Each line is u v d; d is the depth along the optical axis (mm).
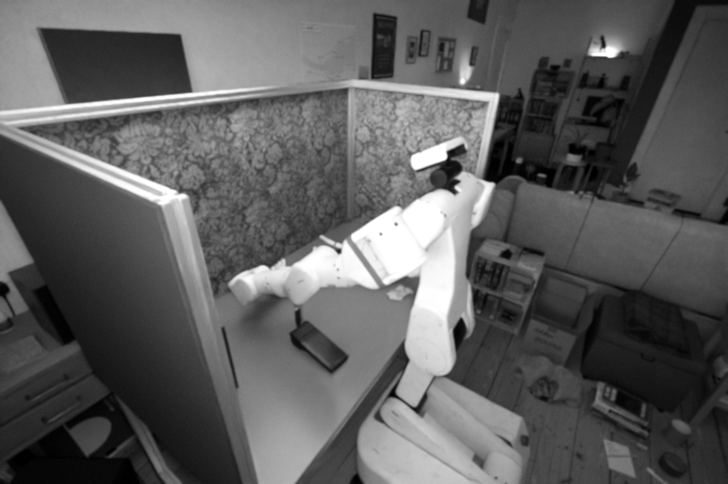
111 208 401
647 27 4646
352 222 1958
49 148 509
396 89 1497
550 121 5546
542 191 2195
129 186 379
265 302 1336
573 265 2357
